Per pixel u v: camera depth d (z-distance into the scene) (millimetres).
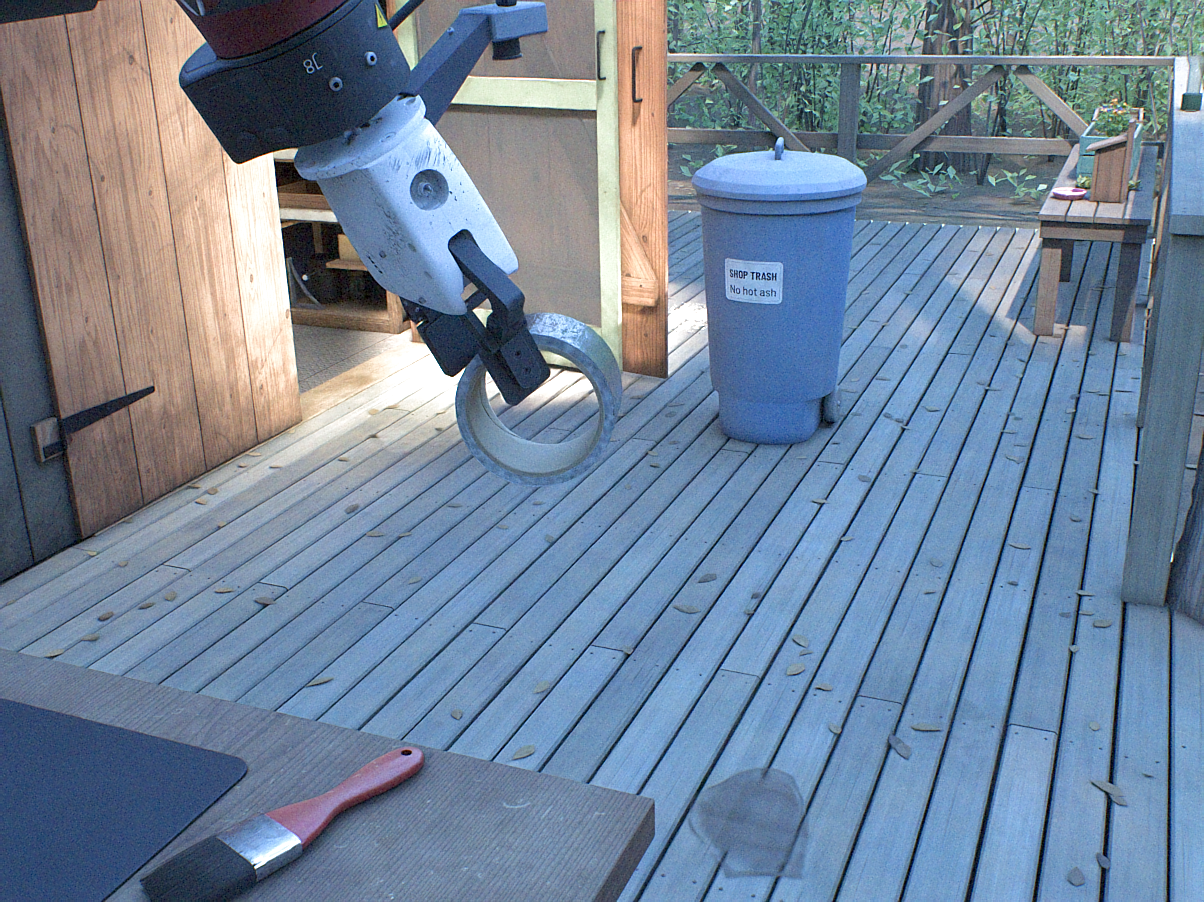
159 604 2938
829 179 3507
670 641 2728
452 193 662
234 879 852
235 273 3688
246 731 1041
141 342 3369
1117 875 2009
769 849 2087
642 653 2683
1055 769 2348
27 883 869
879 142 6811
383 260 705
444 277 674
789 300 3618
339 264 5037
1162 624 2752
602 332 4396
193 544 3255
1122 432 3845
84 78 3085
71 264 3116
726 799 2209
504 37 691
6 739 1034
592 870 873
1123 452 3693
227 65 620
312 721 1053
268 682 2606
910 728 2402
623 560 3102
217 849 877
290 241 6793
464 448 3840
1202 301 2581
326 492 3542
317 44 607
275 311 3881
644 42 4036
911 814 2162
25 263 3013
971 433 3866
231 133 647
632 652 2718
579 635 2762
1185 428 2676
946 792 2217
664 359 4366
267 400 3897
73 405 3176
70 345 3144
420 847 900
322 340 4981
